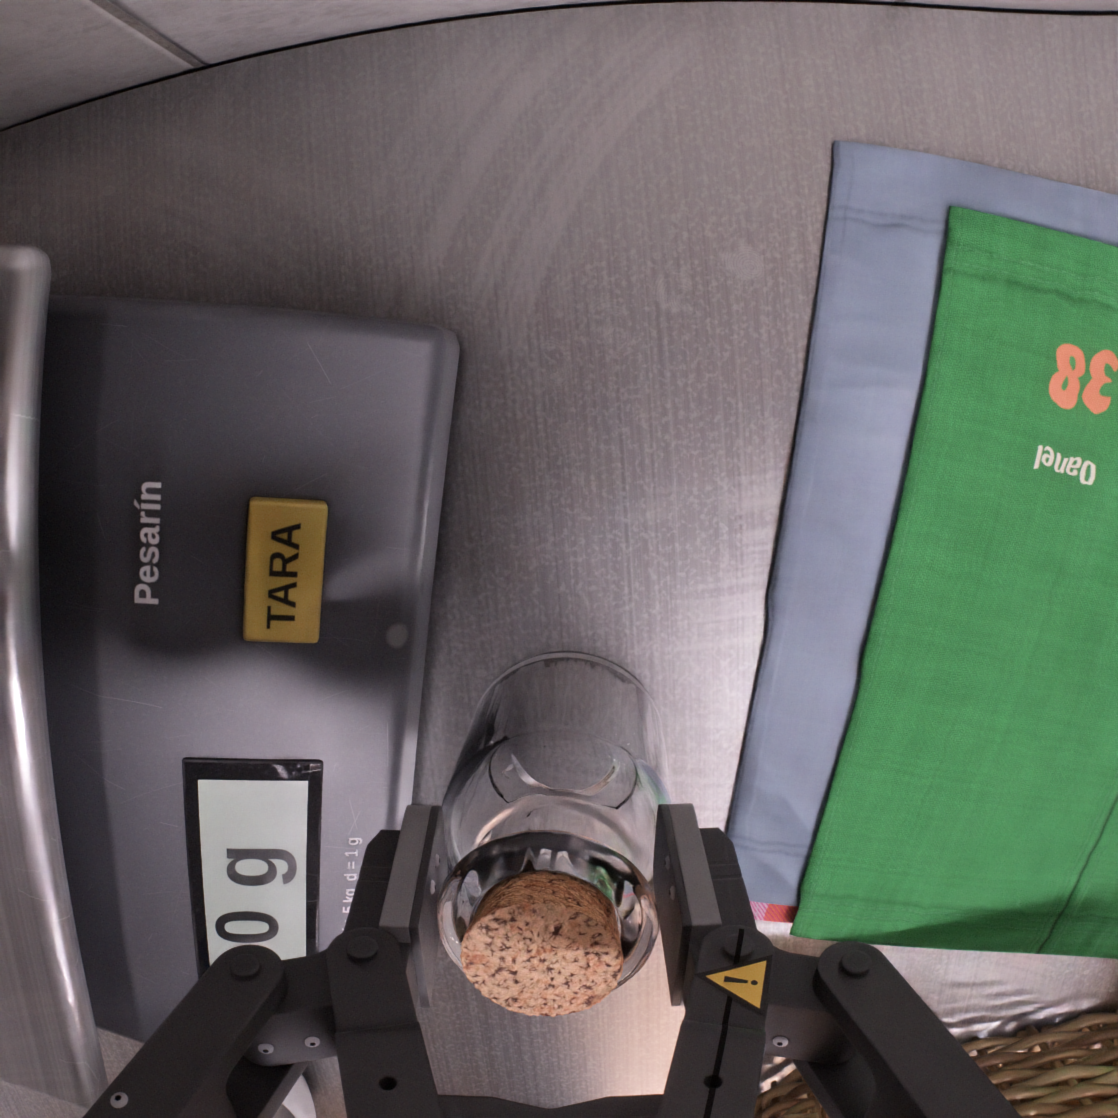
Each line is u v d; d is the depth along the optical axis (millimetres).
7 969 180
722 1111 88
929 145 194
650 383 216
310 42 208
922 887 234
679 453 219
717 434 217
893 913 237
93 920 202
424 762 246
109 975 206
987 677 218
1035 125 189
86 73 195
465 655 237
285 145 210
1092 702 216
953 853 231
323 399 184
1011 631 214
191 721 193
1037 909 233
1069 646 213
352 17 195
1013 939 237
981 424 203
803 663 225
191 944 208
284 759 203
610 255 210
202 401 176
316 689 201
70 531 176
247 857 205
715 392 215
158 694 189
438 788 247
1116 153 187
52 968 178
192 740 194
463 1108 97
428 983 138
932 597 214
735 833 239
